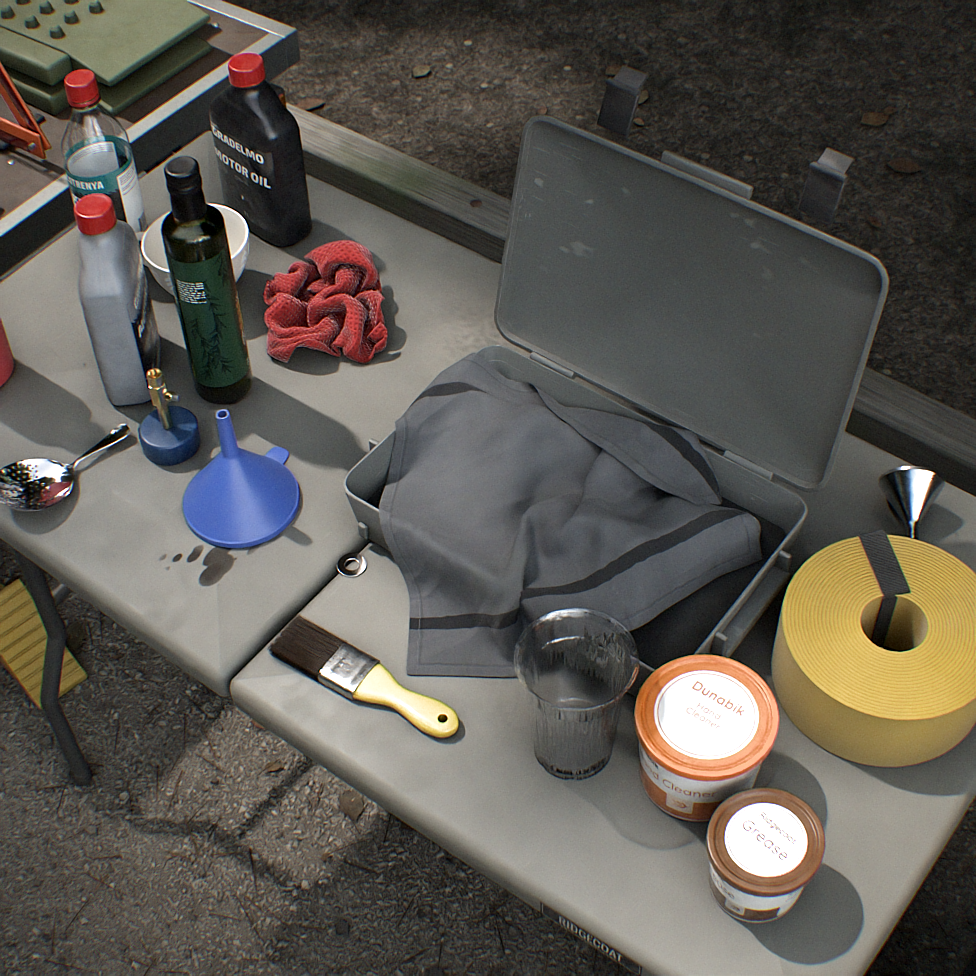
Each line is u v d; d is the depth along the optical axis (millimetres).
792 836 1165
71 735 2061
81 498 1509
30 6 2232
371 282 1656
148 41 2174
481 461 1460
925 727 1240
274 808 2117
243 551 1460
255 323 1669
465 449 1474
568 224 1447
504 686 1353
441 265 1724
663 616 1362
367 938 1984
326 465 1530
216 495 1451
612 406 1488
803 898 1208
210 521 1459
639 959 1185
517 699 1344
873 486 1495
